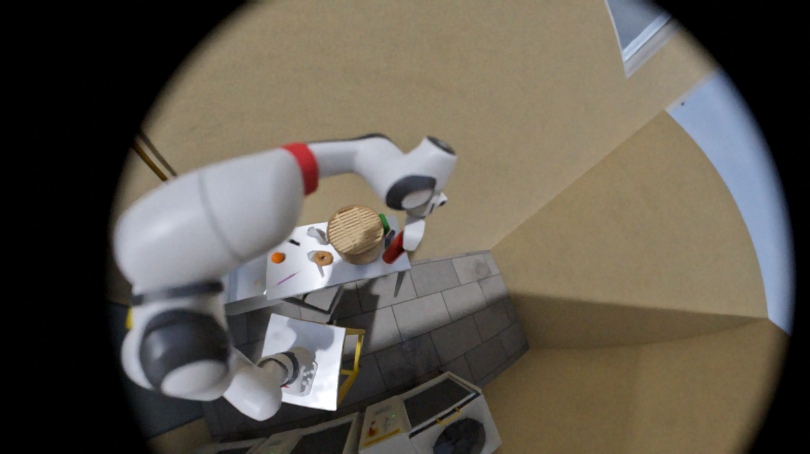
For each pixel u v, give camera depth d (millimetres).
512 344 1909
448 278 1843
